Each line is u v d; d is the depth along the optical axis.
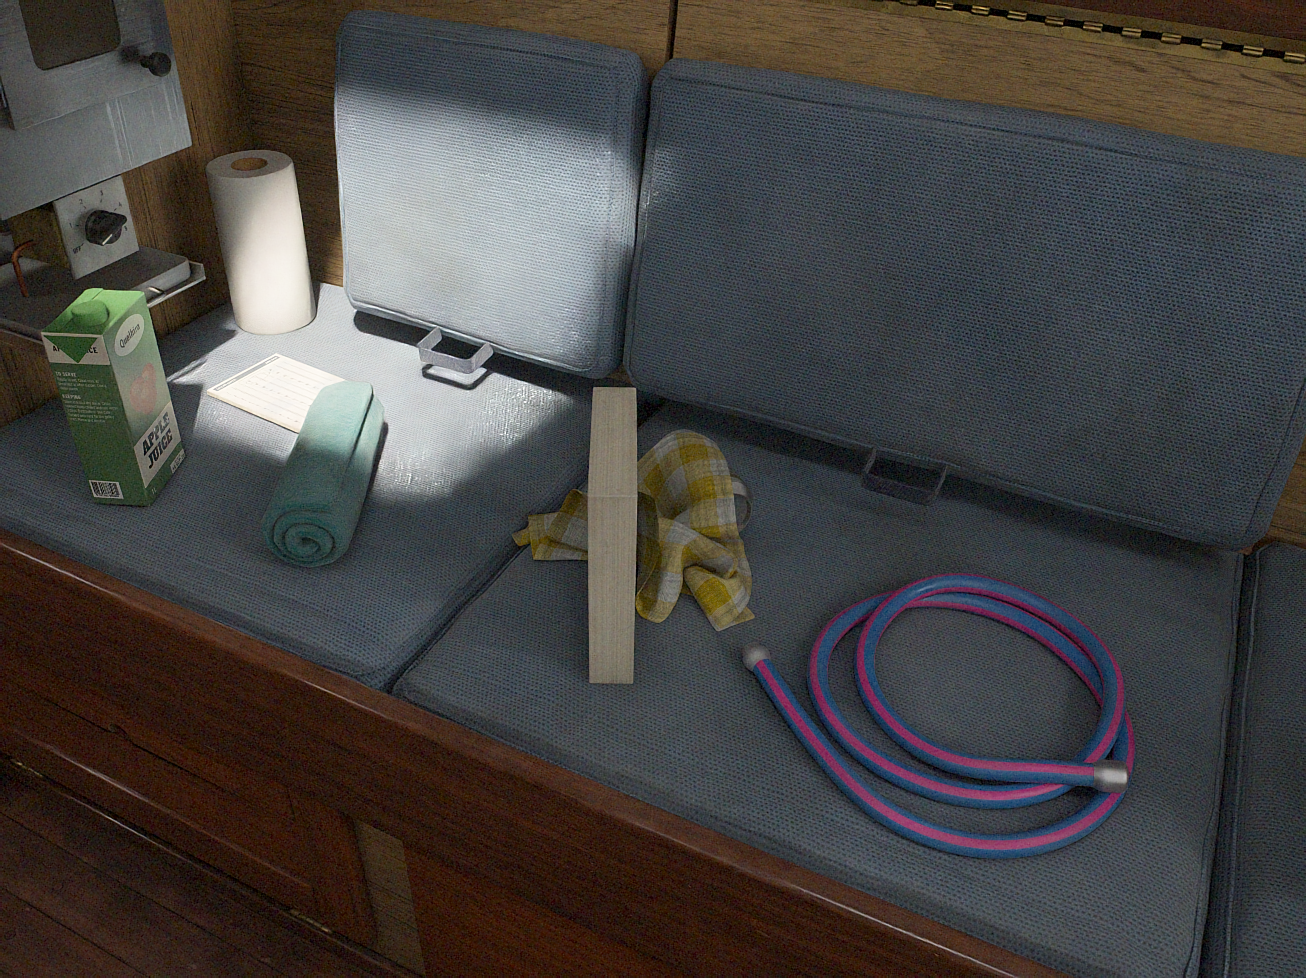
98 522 1.078
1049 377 0.989
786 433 1.229
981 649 0.959
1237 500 0.961
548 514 1.085
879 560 1.055
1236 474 0.952
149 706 1.041
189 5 1.345
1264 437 0.929
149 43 1.048
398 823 0.939
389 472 1.149
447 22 1.145
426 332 1.399
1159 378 0.945
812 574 1.040
